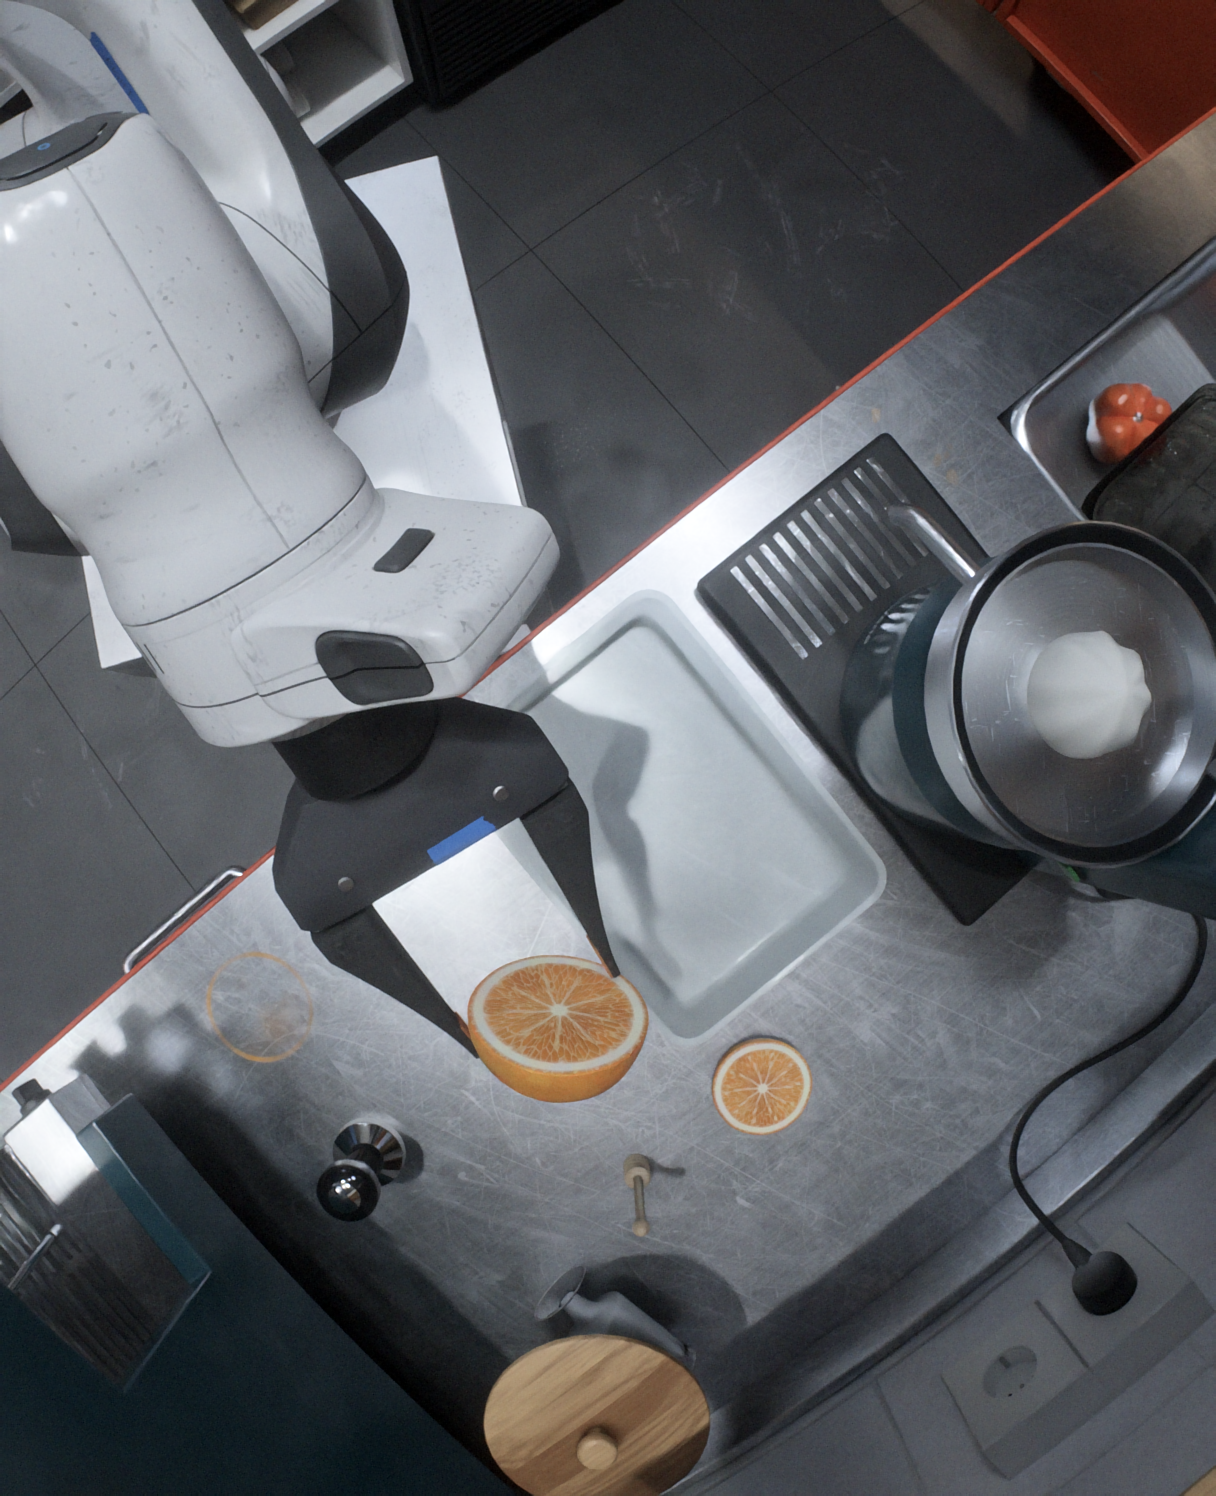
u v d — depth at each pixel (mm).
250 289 230
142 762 1621
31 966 1613
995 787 505
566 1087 360
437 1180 715
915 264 1642
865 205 1644
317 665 249
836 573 703
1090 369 890
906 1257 713
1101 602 507
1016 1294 618
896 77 1651
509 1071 361
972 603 479
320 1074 716
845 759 700
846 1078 716
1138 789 505
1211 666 490
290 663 249
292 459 246
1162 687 506
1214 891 428
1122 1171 650
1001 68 1653
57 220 190
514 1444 567
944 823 588
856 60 1652
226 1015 717
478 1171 715
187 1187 638
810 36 1653
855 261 1642
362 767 297
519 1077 360
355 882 326
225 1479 449
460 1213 714
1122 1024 717
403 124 1648
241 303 226
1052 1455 466
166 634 248
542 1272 713
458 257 772
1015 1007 718
